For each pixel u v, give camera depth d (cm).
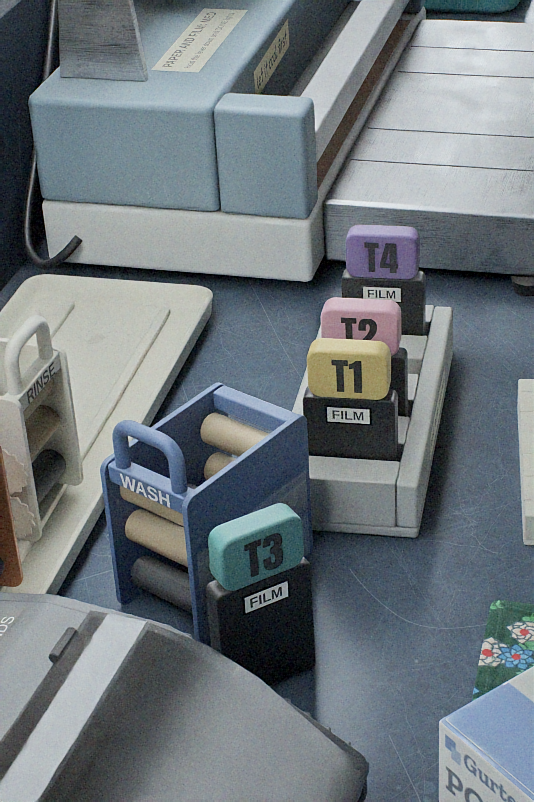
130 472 68.6
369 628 71.4
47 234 99.7
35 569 75.5
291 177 93.1
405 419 79.5
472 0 135.9
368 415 75.7
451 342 89.0
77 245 98.7
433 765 64.3
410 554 75.6
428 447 79.0
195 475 74.7
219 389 73.9
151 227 97.4
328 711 67.1
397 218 96.2
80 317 95.6
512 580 73.7
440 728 55.7
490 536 76.5
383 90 111.0
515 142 102.5
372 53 107.6
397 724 66.3
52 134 95.8
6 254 99.8
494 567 74.5
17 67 98.7
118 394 87.4
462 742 54.8
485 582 73.6
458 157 101.0
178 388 89.1
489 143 102.5
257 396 88.0
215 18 104.5
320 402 75.9
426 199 96.2
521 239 94.8
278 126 91.6
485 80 111.4
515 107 107.2
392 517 76.1
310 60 113.7
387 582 74.0
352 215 96.8
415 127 105.3
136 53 95.1
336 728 66.3
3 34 96.3
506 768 53.5
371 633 71.1
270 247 96.0
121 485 69.3
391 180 98.7
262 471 70.4
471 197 96.1
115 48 95.2
